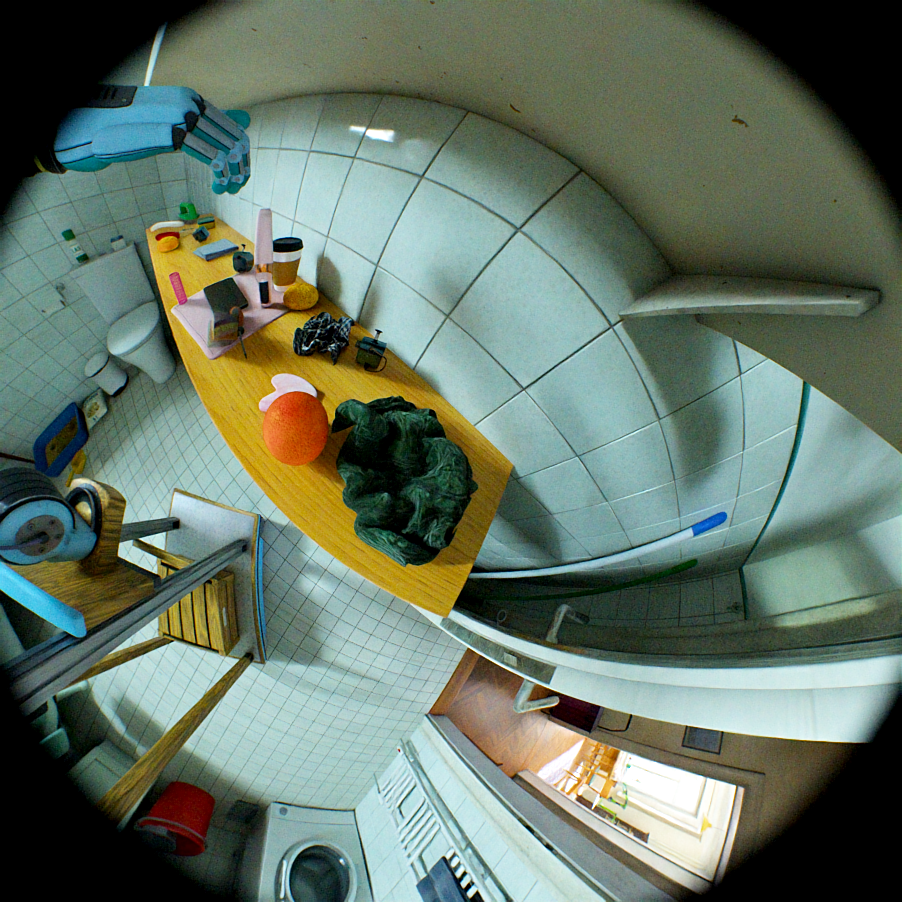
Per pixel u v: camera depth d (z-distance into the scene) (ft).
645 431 0.694
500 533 2.167
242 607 1.211
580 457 1.001
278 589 1.979
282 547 2.331
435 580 0.748
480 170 0.270
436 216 0.469
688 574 1.075
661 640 0.878
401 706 1.807
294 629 1.791
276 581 2.021
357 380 0.894
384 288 0.806
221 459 2.065
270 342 0.669
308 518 0.584
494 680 2.946
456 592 0.769
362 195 0.412
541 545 1.960
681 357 0.407
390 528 0.664
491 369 0.915
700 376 0.384
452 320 0.823
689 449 0.575
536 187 0.270
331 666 1.756
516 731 2.062
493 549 2.690
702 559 0.842
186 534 1.025
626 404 0.681
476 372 0.963
